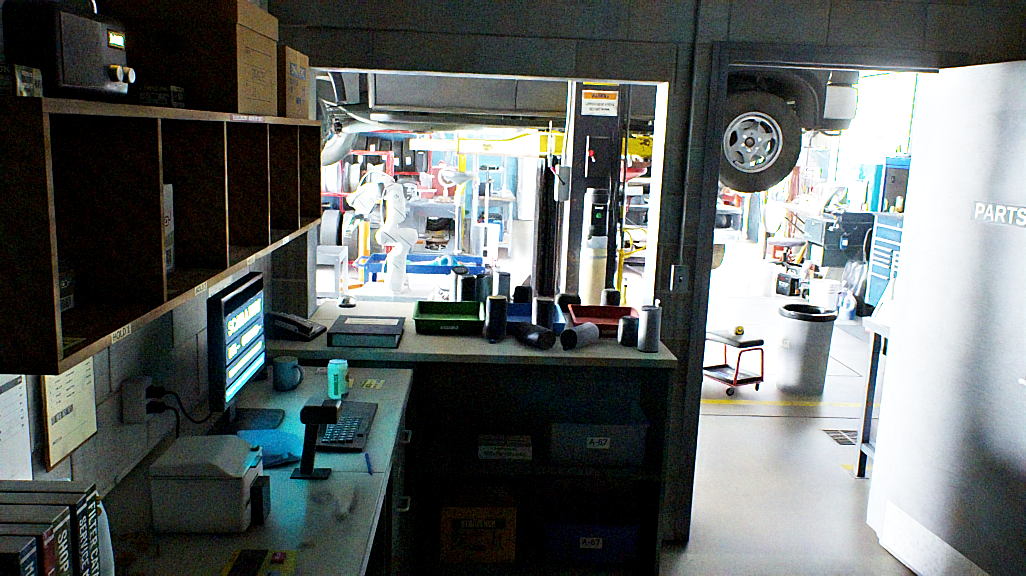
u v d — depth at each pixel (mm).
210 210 1757
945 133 3364
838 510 4129
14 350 1050
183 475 1712
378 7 3280
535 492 3680
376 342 3074
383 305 3818
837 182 11660
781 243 11601
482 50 3328
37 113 1000
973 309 3193
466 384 3576
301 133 2814
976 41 3409
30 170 1011
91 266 1401
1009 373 3007
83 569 1297
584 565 3342
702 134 3428
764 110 6408
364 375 2910
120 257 1401
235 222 2128
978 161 3175
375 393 2716
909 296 3650
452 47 3321
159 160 1376
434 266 5565
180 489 1716
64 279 1320
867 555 3683
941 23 3390
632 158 6709
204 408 2509
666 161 3441
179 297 1491
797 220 13437
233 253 1999
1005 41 3415
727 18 3349
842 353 7290
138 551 1662
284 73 2351
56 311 1047
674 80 3388
